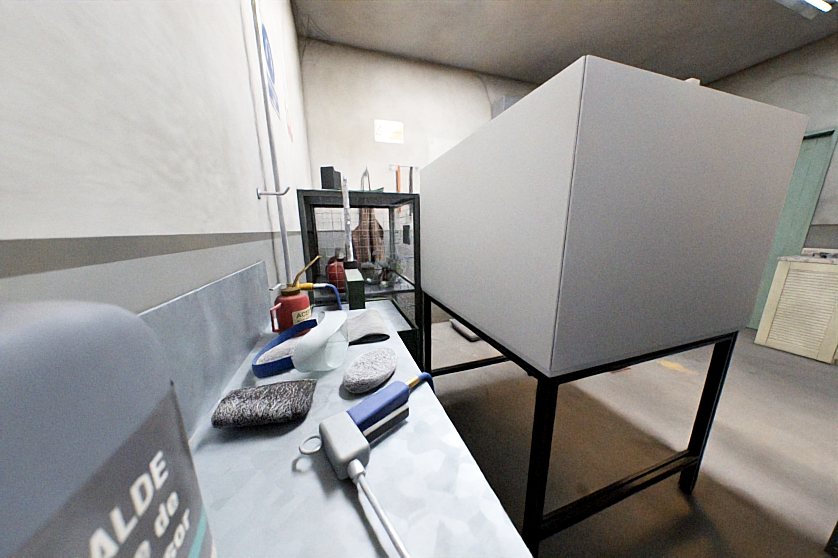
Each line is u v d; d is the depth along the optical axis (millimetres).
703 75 2870
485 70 2730
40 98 169
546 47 2392
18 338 65
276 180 730
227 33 525
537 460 750
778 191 831
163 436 111
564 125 559
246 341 476
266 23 933
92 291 193
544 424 714
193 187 347
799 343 2307
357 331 543
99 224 204
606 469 1258
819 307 2196
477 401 1762
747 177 760
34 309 78
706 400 1055
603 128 551
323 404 342
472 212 957
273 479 239
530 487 792
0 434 59
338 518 206
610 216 611
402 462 255
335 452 239
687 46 2402
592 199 582
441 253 1270
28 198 157
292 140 1338
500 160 777
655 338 776
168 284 280
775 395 1787
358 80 2415
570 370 688
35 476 65
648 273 701
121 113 235
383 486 232
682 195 680
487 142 832
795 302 2313
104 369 86
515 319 769
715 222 754
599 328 682
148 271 252
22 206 154
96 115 209
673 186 662
